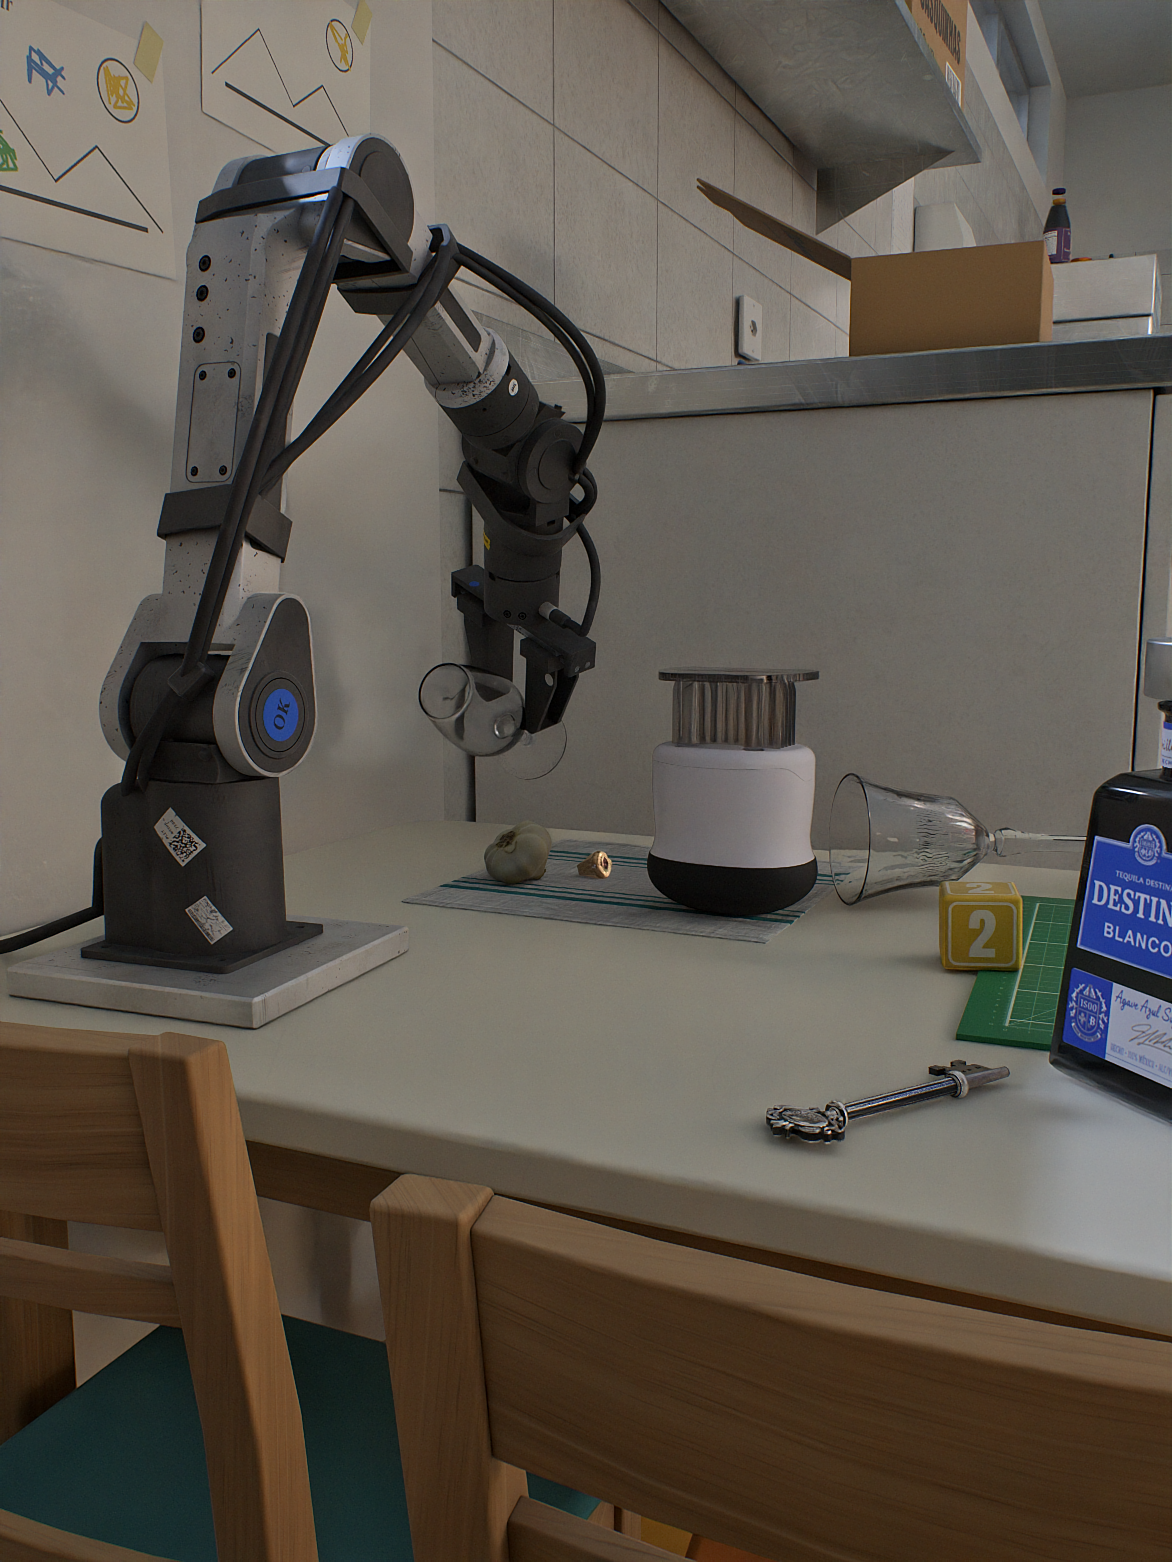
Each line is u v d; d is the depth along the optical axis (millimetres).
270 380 620
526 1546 291
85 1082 373
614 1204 470
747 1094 532
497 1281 266
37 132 820
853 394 1125
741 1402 246
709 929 789
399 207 721
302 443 661
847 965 717
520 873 899
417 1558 297
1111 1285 401
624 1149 480
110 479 892
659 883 821
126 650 682
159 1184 374
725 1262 251
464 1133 496
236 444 658
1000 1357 224
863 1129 497
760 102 1996
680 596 1223
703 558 1209
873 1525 243
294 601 668
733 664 1210
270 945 684
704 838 797
